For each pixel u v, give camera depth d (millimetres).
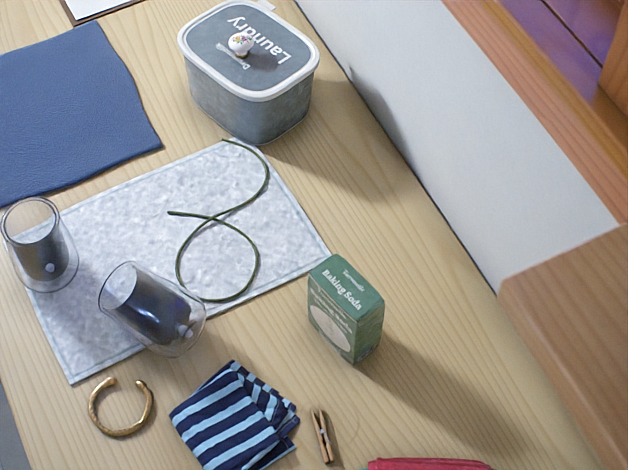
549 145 960
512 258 1143
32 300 1197
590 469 1086
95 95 1395
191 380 1145
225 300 1201
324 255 1244
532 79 909
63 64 1431
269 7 1355
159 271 1226
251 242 1248
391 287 1223
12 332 1175
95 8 1500
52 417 1112
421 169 1307
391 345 1176
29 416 1112
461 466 1058
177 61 1441
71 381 1135
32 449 1088
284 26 1327
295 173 1323
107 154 1331
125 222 1267
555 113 894
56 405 1121
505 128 1036
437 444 1103
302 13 1505
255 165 1325
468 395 1139
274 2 1518
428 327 1191
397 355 1168
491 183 1120
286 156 1339
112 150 1335
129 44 1461
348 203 1296
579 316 644
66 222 1266
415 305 1208
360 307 1069
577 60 820
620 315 645
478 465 1062
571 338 634
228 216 1276
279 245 1251
